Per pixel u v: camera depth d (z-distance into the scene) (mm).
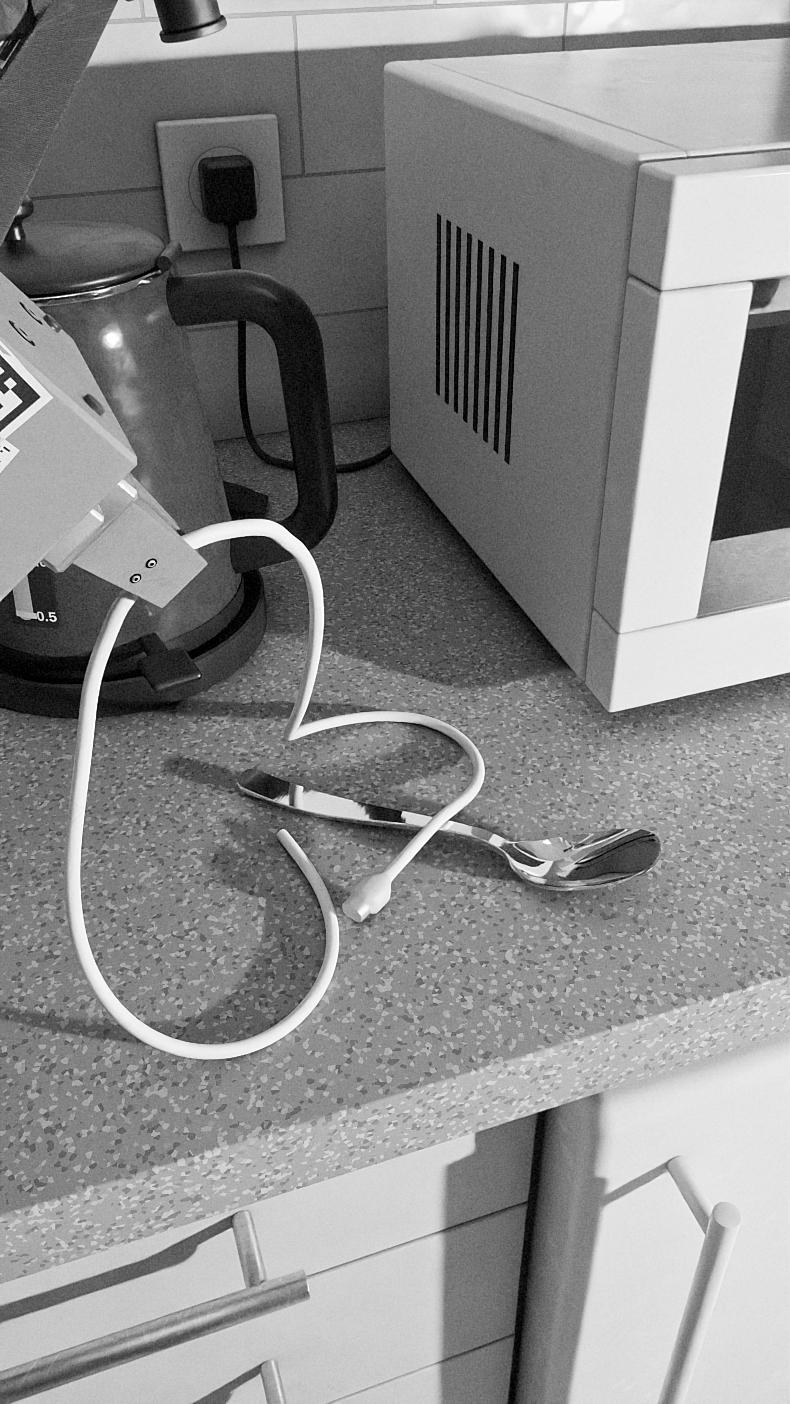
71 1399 532
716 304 456
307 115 781
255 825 528
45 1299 479
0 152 263
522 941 467
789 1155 544
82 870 505
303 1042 428
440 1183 531
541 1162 555
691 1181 496
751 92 570
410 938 470
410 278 720
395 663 636
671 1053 454
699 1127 498
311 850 513
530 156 527
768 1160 540
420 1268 571
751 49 713
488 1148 527
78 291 503
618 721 589
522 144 532
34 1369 436
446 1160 521
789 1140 535
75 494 279
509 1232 581
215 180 754
